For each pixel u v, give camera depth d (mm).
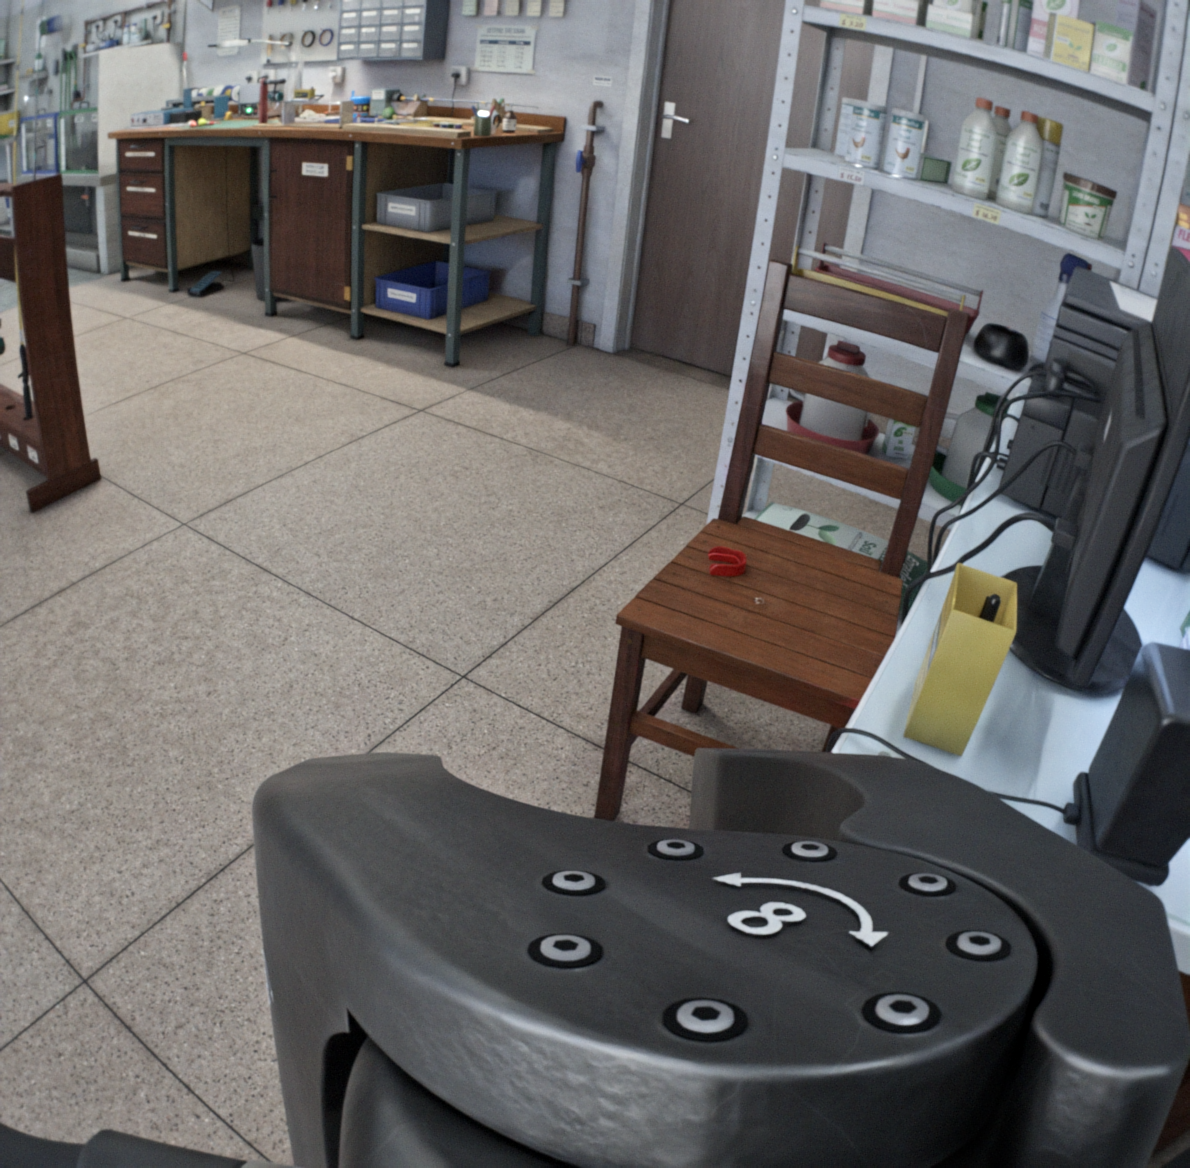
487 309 3576
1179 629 866
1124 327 1006
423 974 55
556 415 3047
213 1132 1001
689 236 3345
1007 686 751
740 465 1536
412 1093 57
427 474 2607
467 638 1983
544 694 1854
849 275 1822
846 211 2956
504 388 3218
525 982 54
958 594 674
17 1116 931
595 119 3141
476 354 3505
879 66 2513
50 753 1536
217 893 1347
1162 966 50
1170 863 575
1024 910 64
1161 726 484
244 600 2018
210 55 4072
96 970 1176
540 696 1847
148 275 4467
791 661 1265
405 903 65
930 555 1133
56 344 2120
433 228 3202
